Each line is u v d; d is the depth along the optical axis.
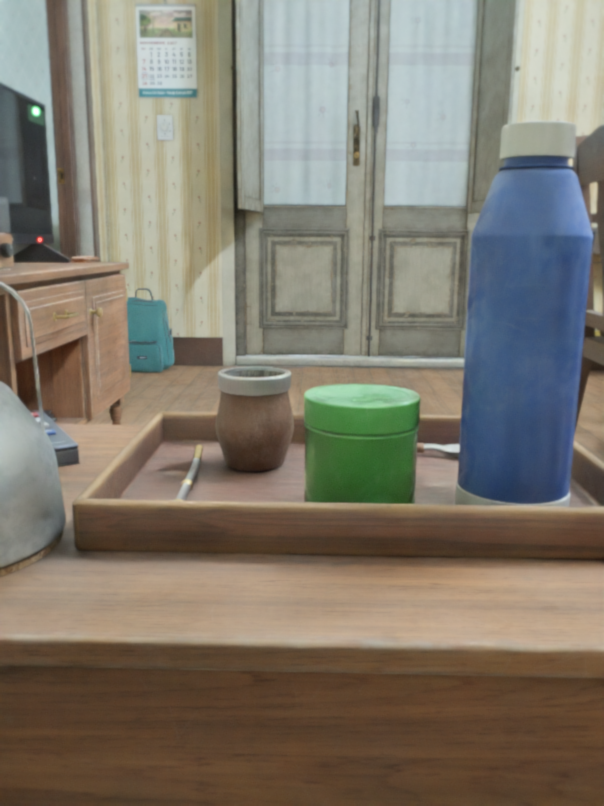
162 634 0.434
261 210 3.850
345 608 0.467
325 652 0.429
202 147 3.809
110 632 0.436
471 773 0.460
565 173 0.542
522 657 0.427
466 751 0.457
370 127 3.811
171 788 0.468
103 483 0.596
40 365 2.120
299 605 0.471
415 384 3.568
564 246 0.537
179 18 3.673
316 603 0.473
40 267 1.961
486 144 3.604
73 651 0.433
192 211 3.880
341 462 0.576
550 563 0.536
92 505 0.540
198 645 0.430
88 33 3.506
